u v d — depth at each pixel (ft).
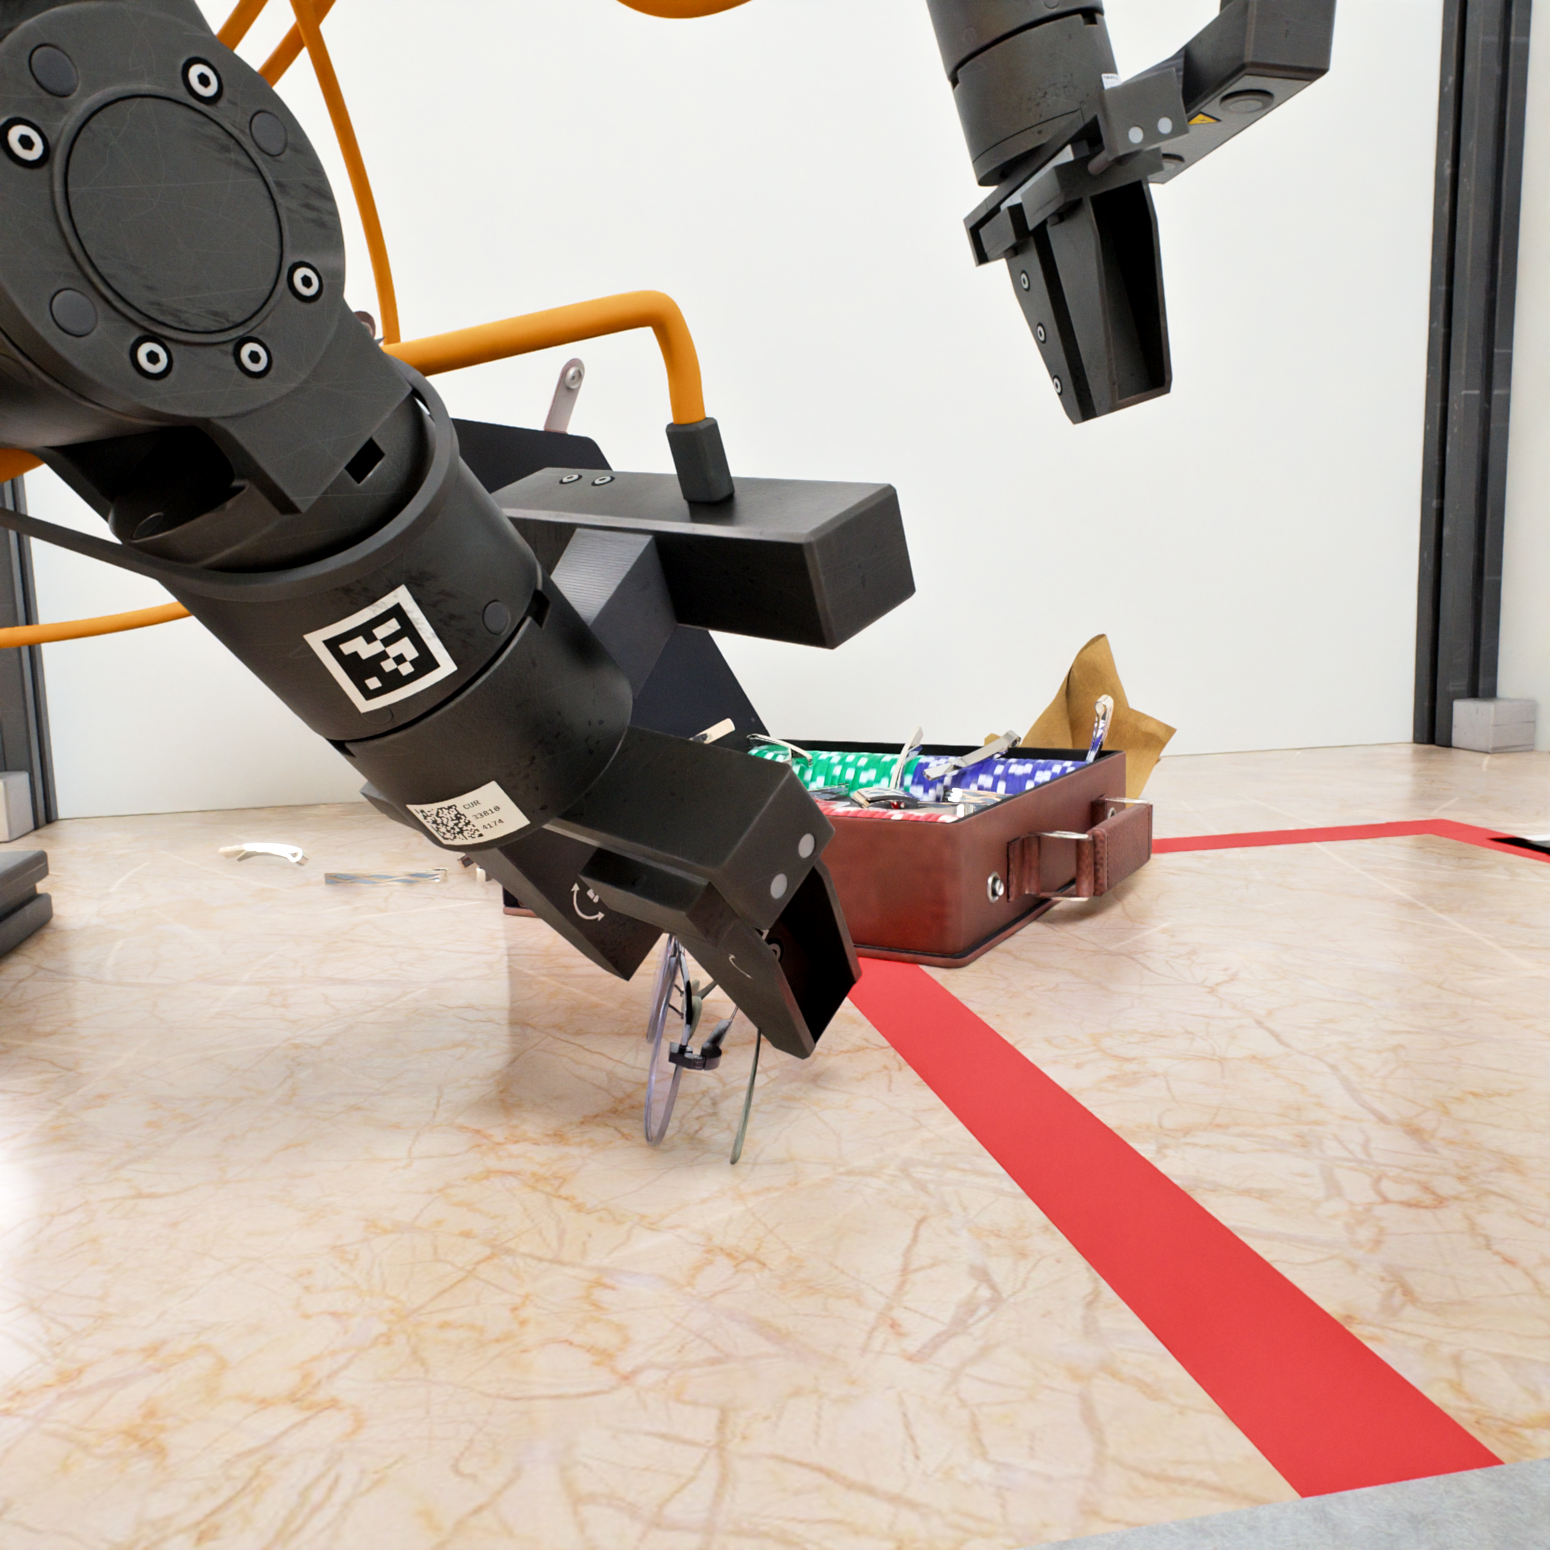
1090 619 3.180
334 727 0.857
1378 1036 1.249
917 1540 0.608
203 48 0.670
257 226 0.694
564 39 2.786
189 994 1.492
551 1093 1.161
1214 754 3.275
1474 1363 0.734
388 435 0.781
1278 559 3.262
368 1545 0.616
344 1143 1.068
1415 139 3.205
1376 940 1.575
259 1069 1.244
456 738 0.863
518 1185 0.982
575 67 2.797
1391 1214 0.904
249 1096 1.177
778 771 0.846
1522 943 1.548
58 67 0.620
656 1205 0.943
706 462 0.967
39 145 0.614
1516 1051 1.203
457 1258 0.877
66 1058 1.293
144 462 0.851
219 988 1.511
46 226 0.620
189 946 1.702
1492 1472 0.627
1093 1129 1.052
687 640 2.375
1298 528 3.264
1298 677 3.312
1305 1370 0.729
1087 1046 1.241
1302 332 3.204
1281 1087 1.130
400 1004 1.430
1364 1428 0.679
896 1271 0.844
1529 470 3.152
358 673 0.816
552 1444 0.683
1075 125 1.464
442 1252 0.885
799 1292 0.822
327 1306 0.823
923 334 3.015
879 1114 1.094
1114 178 1.514
